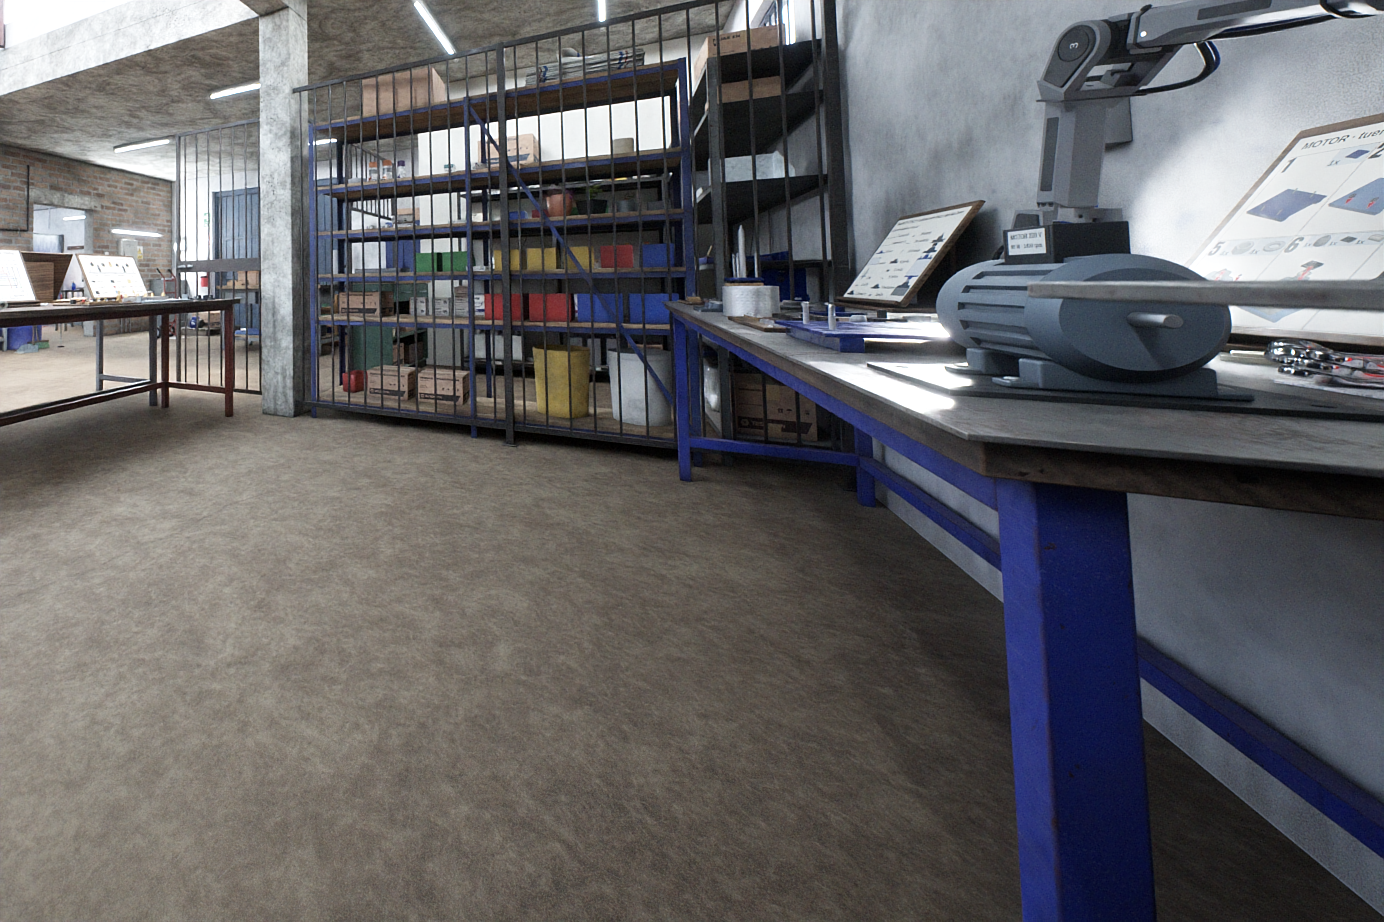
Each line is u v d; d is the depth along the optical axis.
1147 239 1.019
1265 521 0.848
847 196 2.290
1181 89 0.950
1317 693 0.792
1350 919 0.727
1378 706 0.728
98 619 1.412
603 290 4.933
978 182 1.478
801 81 2.779
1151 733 1.024
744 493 2.186
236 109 6.481
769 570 1.609
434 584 1.556
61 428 3.308
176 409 3.775
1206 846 0.821
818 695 1.126
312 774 0.959
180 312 3.161
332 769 0.969
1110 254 0.434
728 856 0.815
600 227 3.117
